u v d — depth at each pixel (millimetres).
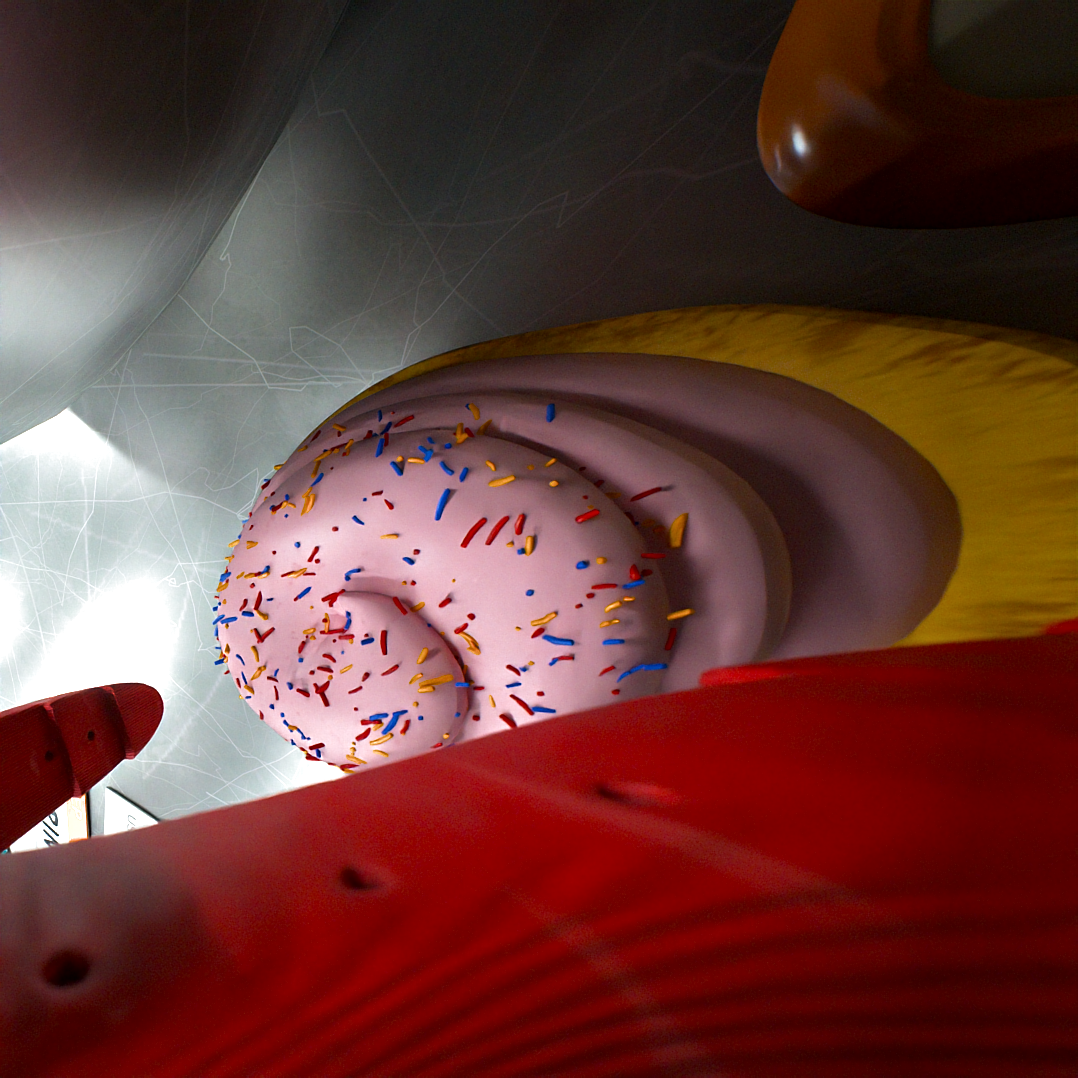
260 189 117
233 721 158
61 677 212
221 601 85
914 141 75
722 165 85
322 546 71
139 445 156
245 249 122
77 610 194
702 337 64
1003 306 79
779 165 79
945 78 75
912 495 60
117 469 164
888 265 81
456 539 62
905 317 60
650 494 59
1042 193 74
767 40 84
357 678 70
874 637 62
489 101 95
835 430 60
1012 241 79
